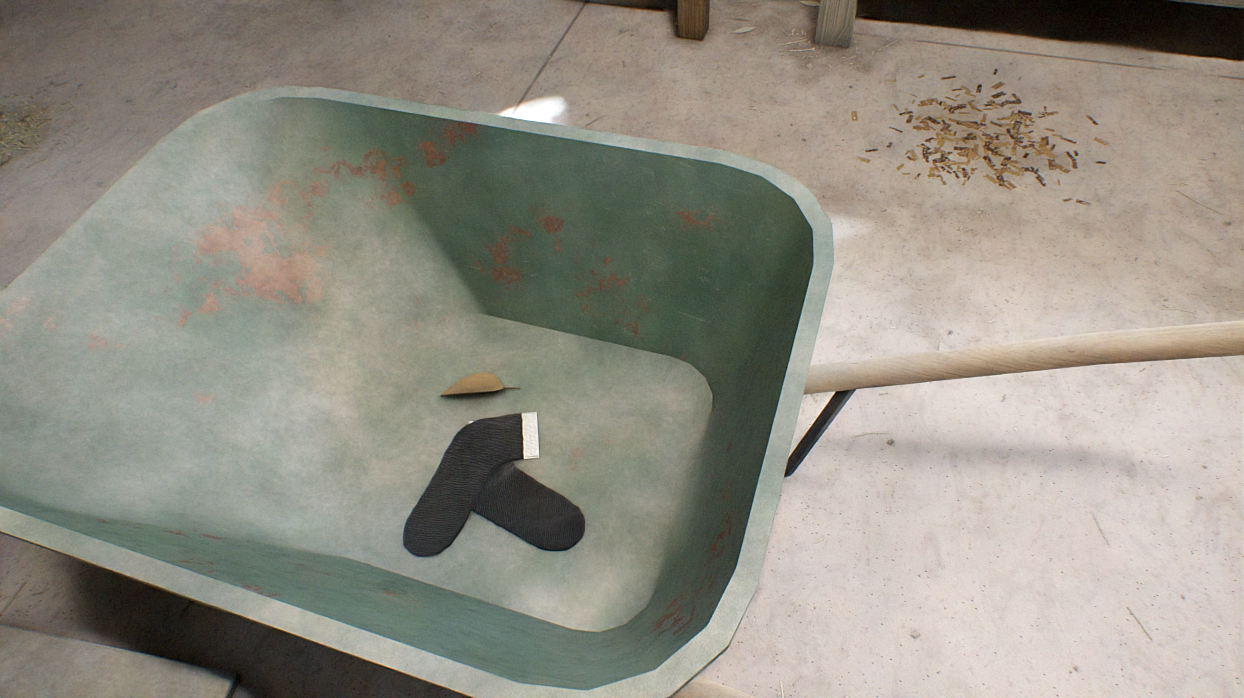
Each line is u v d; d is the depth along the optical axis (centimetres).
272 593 65.8
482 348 112.4
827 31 202.3
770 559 122.6
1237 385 136.5
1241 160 170.3
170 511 85.4
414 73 209.3
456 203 107.0
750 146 182.9
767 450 69.6
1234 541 120.0
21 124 205.8
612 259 103.5
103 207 94.8
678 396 105.5
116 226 94.7
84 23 235.7
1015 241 160.0
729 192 94.1
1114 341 89.0
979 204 167.0
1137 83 188.4
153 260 95.9
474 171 103.9
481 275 111.2
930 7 213.6
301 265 106.6
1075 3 210.6
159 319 94.2
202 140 103.7
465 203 106.6
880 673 111.6
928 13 211.9
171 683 114.8
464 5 228.9
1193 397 135.6
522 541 94.2
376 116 104.7
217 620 122.0
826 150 180.5
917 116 185.9
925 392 139.4
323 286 107.4
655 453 100.4
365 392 106.2
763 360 85.9
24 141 201.3
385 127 105.0
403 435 104.3
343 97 105.7
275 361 100.6
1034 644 112.7
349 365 106.1
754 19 215.2
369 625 63.9
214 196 102.7
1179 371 138.9
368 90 205.8
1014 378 140.1
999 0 213.6
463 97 201.4
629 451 100.8
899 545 122.8
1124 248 157.1
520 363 110.4
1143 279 152.0
